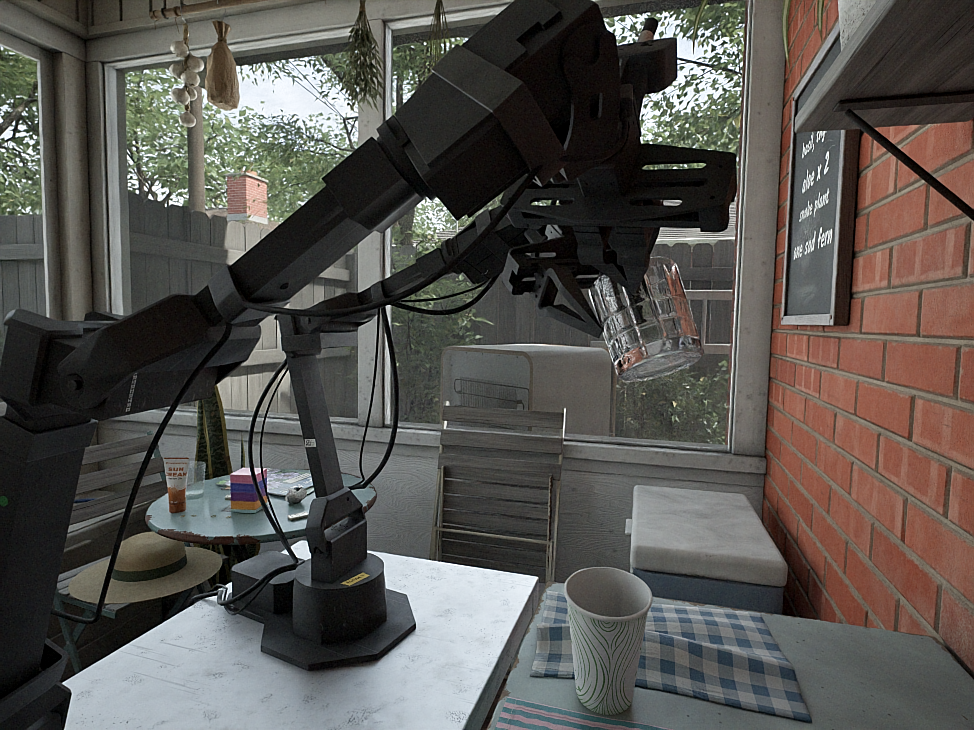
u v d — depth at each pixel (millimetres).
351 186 281
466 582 929
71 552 1795
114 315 364
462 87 267
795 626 665
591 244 394
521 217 398
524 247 564
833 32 1047
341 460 2042
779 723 502
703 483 1699
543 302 568
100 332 277
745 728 495
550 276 543
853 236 975
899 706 526
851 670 581
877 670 581
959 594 617
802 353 1286
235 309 287
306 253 292
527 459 1840
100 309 2312
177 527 1332
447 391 1953
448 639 762
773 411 1563
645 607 488
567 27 257
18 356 287
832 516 1037
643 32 390
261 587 776
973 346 606
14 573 339
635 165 361
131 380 299
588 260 398
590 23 257
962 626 602
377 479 2007
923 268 722
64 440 343
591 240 390
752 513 1358
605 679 497
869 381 895
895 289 812
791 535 1319
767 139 1590
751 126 1599
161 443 2269
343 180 281
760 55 1580
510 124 253
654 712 514
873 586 840
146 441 1868
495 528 1790
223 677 673
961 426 620
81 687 649
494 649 741
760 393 1639
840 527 992
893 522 780
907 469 745
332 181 282
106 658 705
